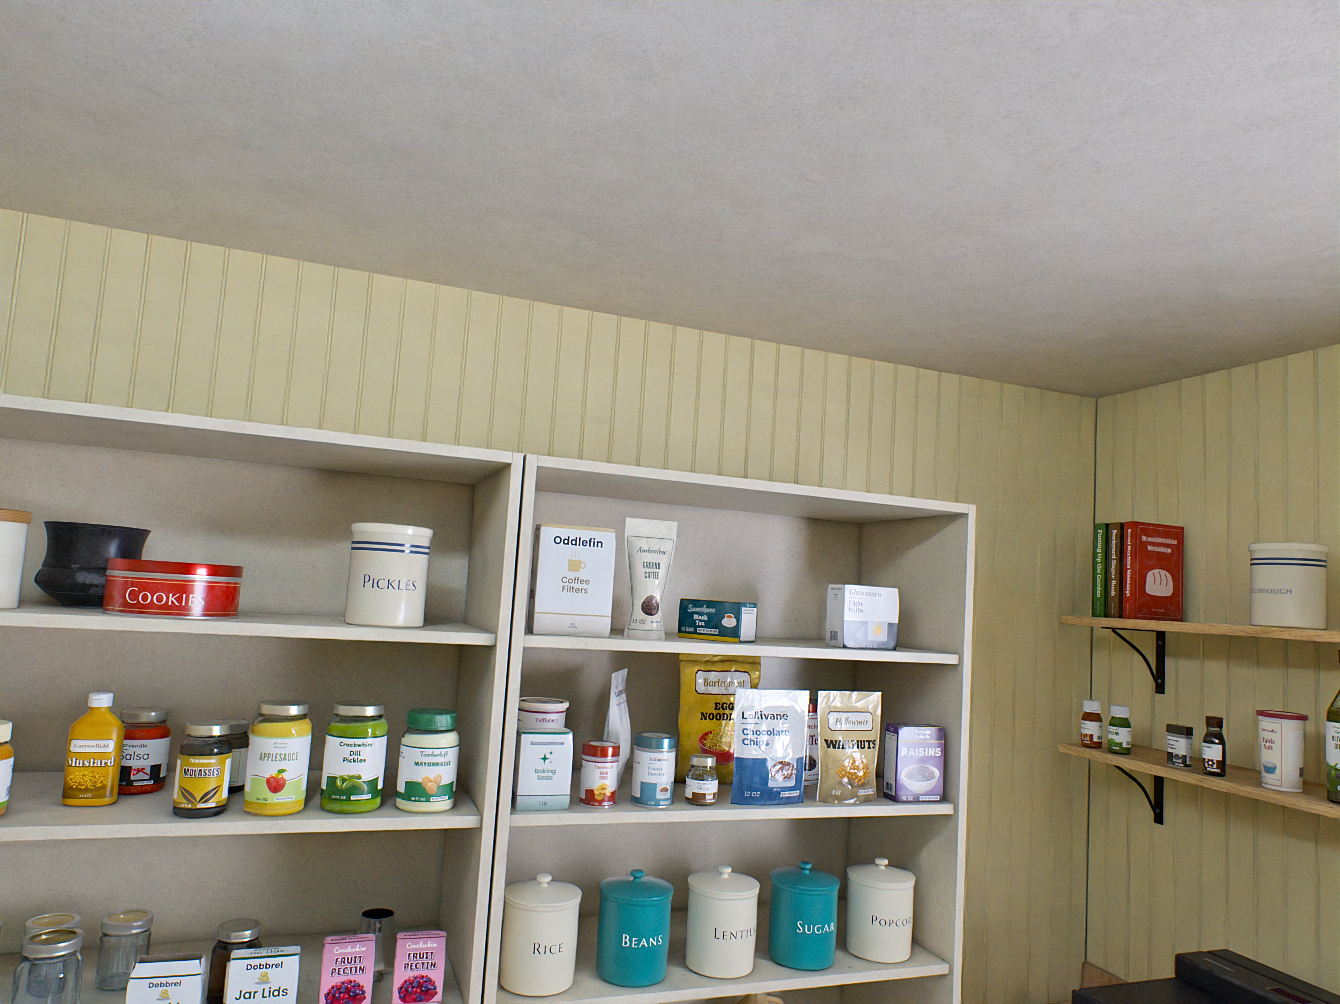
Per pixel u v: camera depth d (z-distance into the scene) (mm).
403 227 1544
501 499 1507
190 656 1608
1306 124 1061
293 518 1682
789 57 994
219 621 1305
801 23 935
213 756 1304
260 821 1303
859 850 1997
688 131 1166
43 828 1211
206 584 1337
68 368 1593
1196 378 2144
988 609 2254
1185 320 1762
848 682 2071
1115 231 1383
